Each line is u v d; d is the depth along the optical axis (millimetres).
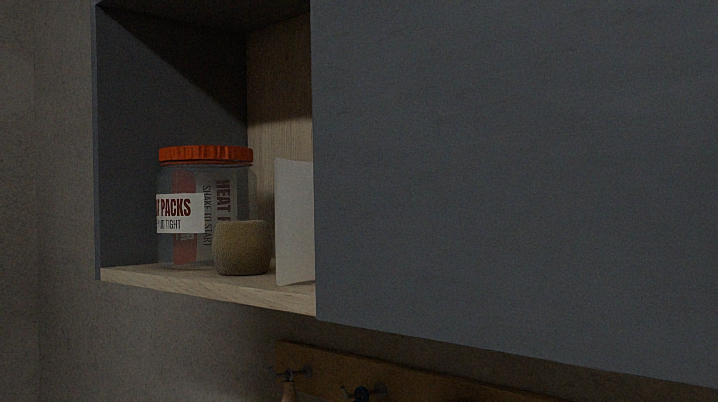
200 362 1237
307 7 953
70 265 1684
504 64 424
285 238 671
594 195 382
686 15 344
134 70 960
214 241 786
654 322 358
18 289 1821
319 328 992
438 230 464
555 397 708
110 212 933
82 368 1637
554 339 401
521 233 416
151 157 977
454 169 453
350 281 529
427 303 472
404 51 485
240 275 778
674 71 349
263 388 1095
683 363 348
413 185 480
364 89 515
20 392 1821
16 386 1814
